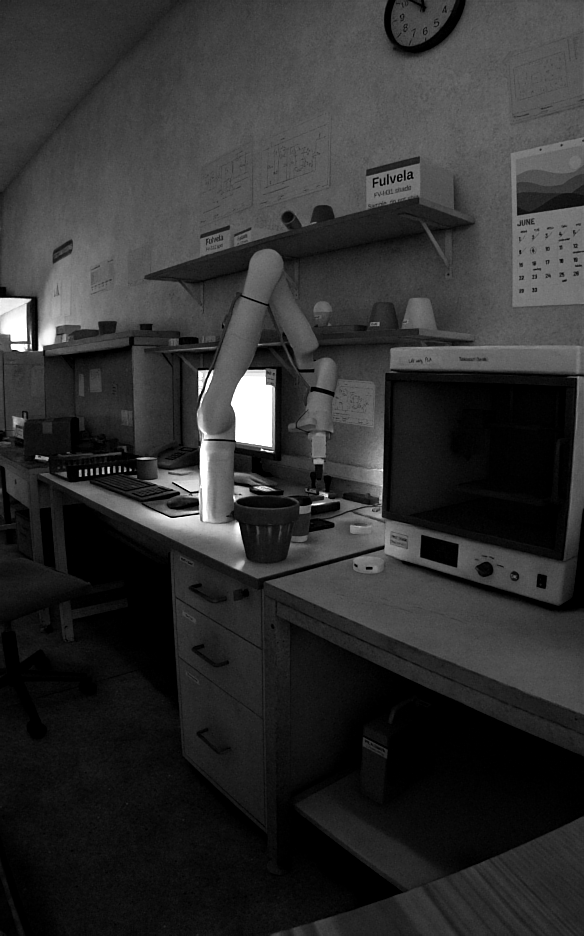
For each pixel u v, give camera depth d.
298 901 1.151
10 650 1.897
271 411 2.056
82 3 2.591
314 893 1.175
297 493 2.011
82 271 3.838
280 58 2.083
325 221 1.637
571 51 1.236
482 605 1.018
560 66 1.267
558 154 1.315
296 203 2.097
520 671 0.773
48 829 1.330
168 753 1.710
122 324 3.362
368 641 0.937
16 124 4.063
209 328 2.625
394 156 1.723
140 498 1.846
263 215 2.254
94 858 1.248
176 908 1.117
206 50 2.479
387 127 1.728
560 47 1.256
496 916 0.344
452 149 1.558
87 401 3.756
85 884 1.161
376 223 1.589
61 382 3.884
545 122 1.330
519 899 0.357
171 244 2.842
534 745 1.412
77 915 1.068
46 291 4.516
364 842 1.101
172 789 1.539
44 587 1.840
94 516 3.994
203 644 1.431
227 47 2.348
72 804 1.438
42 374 3.896
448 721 1.553
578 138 1.267
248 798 1.348
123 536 3.549
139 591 2.396
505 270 1.485
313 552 1.344
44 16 2.666
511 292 1.480
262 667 1.240
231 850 1.311
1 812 1.369
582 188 1.282
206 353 2.661
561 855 0.395
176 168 2.757
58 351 3.532
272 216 2.211
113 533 3.613
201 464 1.598
